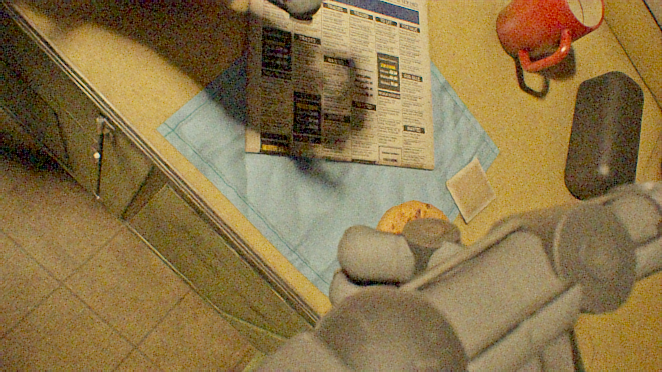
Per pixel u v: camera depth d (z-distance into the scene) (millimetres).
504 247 81
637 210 91
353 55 425
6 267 1005
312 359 62
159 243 840
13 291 1005
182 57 357
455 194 461
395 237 132
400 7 463
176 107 349
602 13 484
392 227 396
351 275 135
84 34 326
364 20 438
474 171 475
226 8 380
